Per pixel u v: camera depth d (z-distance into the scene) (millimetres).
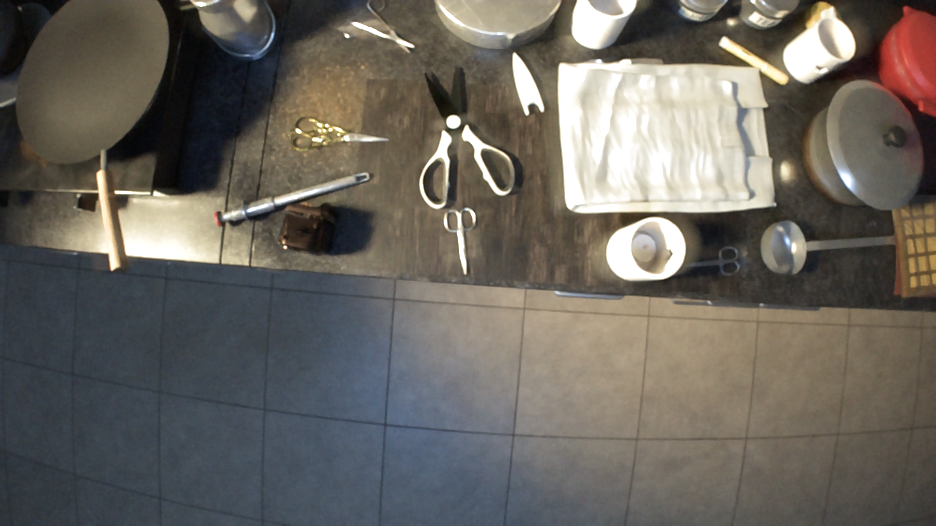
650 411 1471
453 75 686
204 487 1500
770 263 617
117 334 1550
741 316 1482
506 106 679
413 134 681
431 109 682
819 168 620
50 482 1518
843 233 648
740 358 1472
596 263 659
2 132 629
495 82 683
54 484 1517
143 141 615
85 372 1544
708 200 648
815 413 1445
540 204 667
